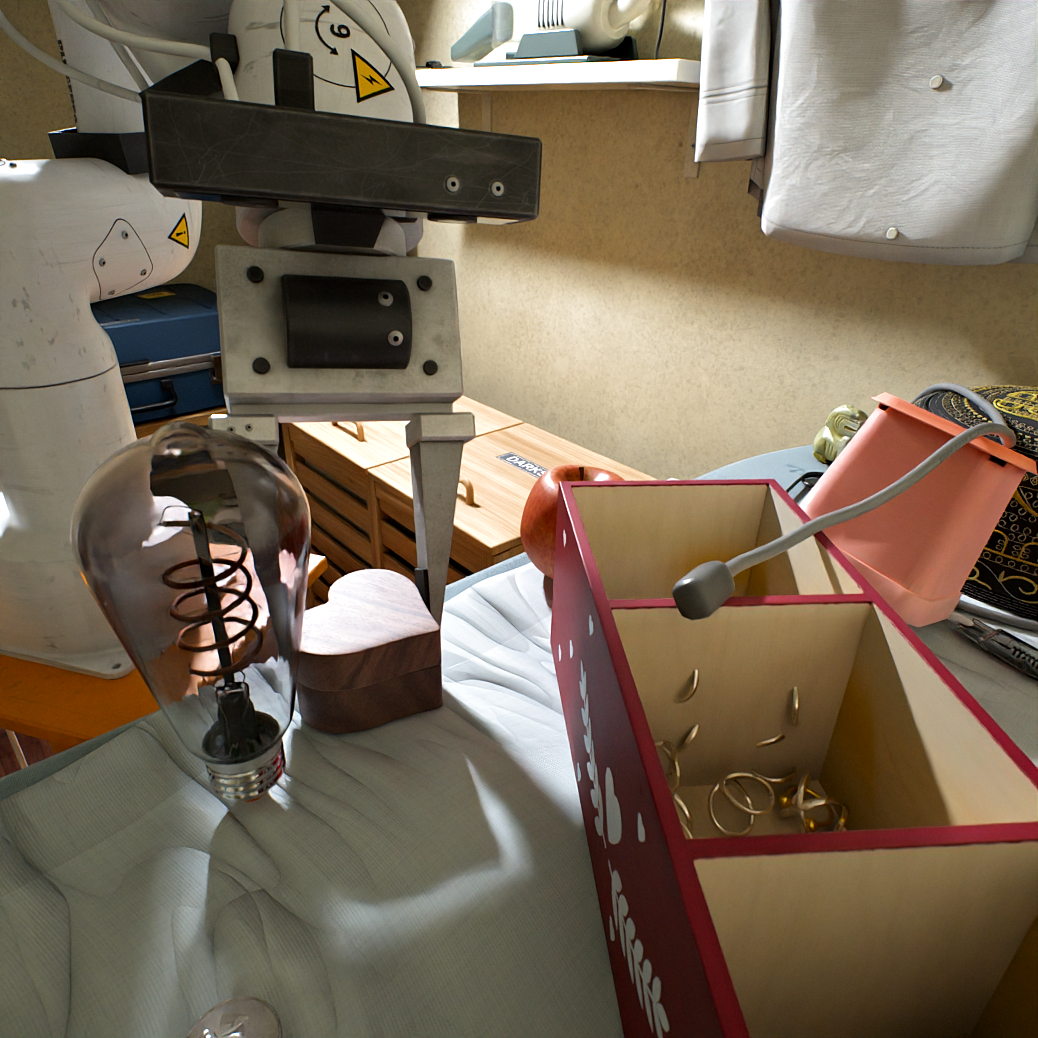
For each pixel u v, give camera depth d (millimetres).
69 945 220
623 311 1217
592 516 310
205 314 1586
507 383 1502
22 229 381
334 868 244
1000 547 380
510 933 226
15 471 432
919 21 638
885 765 227
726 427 1133
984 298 824
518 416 1507
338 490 1274
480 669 334
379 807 266
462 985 212
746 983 172
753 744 258
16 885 236
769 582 310
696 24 978
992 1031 183
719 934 162
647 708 246
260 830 256
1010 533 376
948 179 648
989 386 467
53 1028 200
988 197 627
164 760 281
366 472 1154
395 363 297
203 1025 197
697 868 151
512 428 1312
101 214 419
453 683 325
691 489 307
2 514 485
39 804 262
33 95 1643
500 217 258
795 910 160
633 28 1049
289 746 290
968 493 317
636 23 1043
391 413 315
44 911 229
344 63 283
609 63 899
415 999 209
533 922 229
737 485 308
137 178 451
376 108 290
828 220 729
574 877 243
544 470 1157
